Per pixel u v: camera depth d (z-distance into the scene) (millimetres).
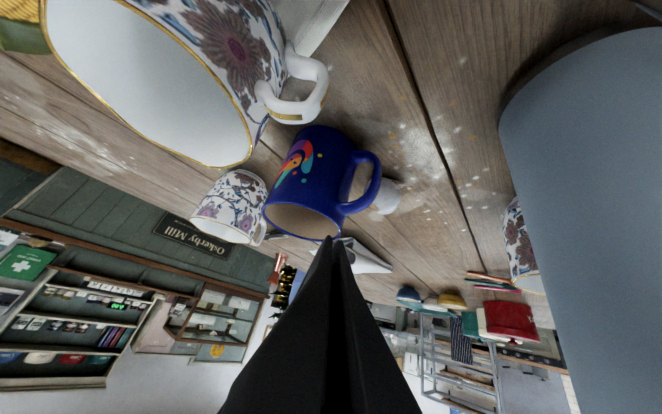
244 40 93
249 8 98
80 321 2270
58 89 246
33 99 273
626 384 58
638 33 94
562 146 93
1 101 293
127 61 112
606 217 72
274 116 97
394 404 52
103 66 102
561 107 100
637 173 70
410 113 175
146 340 2503
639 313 59
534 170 104
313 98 94
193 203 486
